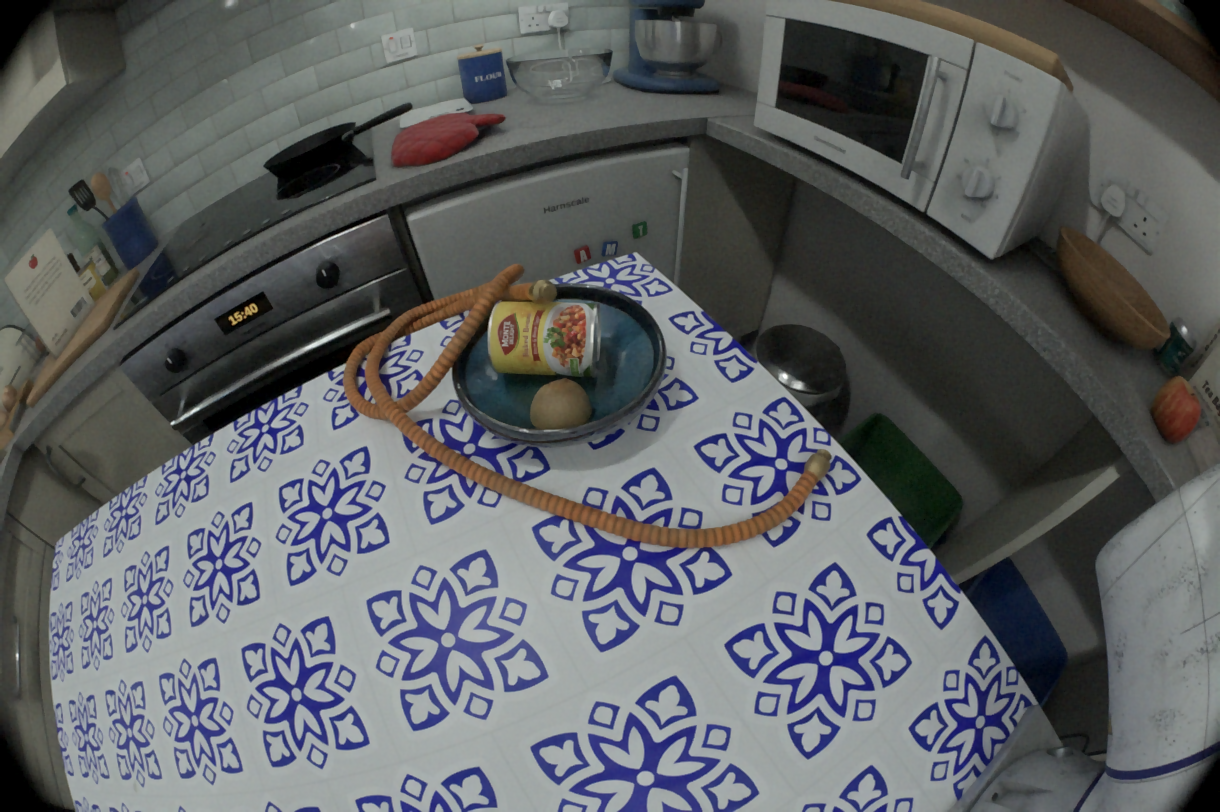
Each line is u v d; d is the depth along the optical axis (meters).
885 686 0.261
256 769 0.195
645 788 0.230
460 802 0.217
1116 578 0.126
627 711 0.271
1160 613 0.076
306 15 0.541
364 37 0.674
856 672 0.273
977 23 0.233
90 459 0.454
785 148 0.587
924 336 0.846
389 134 0.768
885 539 0.346
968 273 0.402
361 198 0.525
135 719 0.172
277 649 0.279
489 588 0.335
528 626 0.315
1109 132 0.251
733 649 0.298
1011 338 0.628
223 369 0.558
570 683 0.286
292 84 0.659
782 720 0.257
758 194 0.966
